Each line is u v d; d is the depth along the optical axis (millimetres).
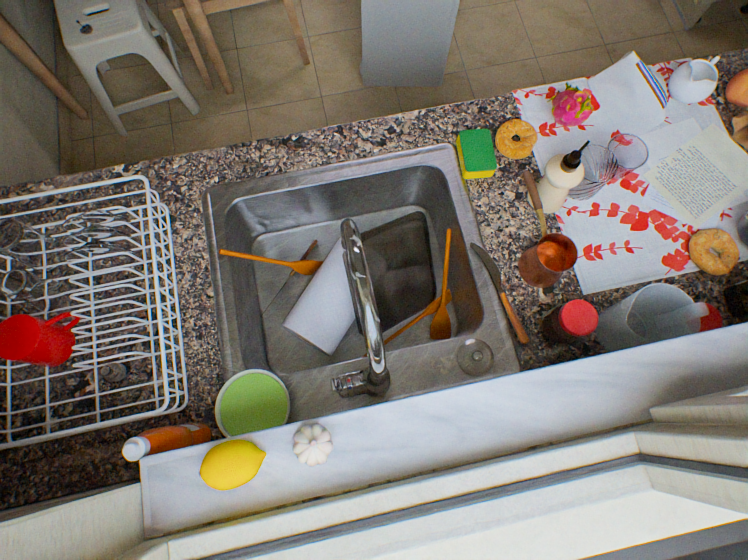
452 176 993
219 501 618
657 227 963
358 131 1025
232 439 640
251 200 993
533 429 645
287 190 987
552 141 1018
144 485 623
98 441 846
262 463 631
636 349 676
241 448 595
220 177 993
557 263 939
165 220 954
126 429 852
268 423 825
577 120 959
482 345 887
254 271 1111
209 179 992
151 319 908
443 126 1029
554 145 1015
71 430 732
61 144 1959
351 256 583
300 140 1018
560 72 2156
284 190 986
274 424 823
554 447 610
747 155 1006
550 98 1048
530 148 987
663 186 987
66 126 2029
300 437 614
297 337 1070
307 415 857
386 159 1003
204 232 958
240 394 839
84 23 1681
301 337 986
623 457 589
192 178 992
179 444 713
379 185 1047
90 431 851
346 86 2131
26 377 877
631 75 998
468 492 578
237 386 841
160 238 954
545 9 2255
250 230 1091
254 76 2144
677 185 988
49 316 909
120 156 2028
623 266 940
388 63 1996
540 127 1028
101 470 833
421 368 882
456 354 889
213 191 980
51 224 936
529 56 2180
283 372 1048
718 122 1032
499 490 575
